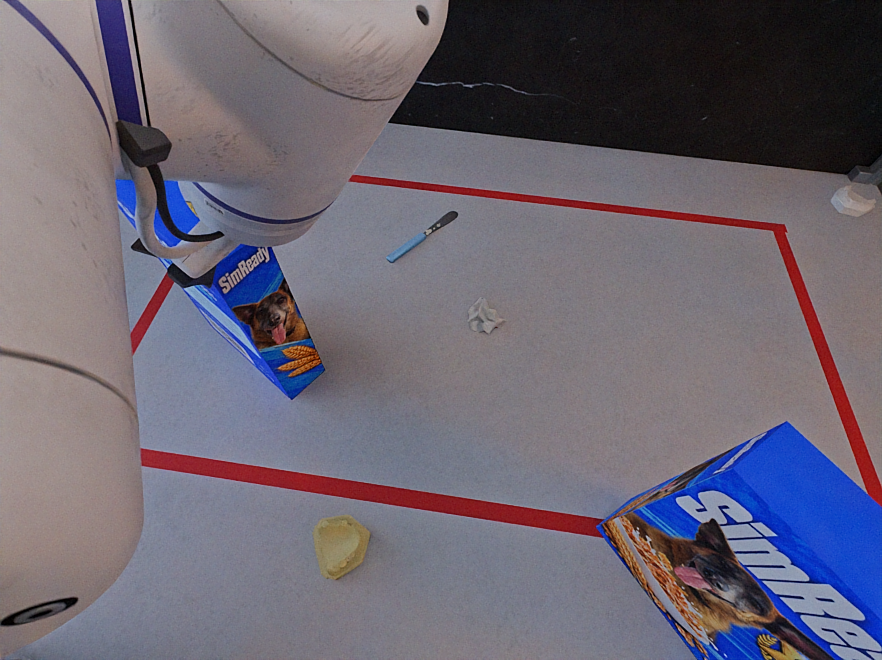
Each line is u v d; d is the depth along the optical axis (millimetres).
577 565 570
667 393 704
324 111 158
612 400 695
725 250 874
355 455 637
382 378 704
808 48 815
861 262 868
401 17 145
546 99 964
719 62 855
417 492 612
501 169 986
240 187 213
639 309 791
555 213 916
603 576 564
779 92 885
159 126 157
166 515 588
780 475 327
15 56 98
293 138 173
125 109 148
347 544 562
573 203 934
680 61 863
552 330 762
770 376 726
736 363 737
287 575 555
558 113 986
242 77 147
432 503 605
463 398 690
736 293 817
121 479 74
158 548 567
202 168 181
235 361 712
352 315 766
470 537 584
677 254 865
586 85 927
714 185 978
